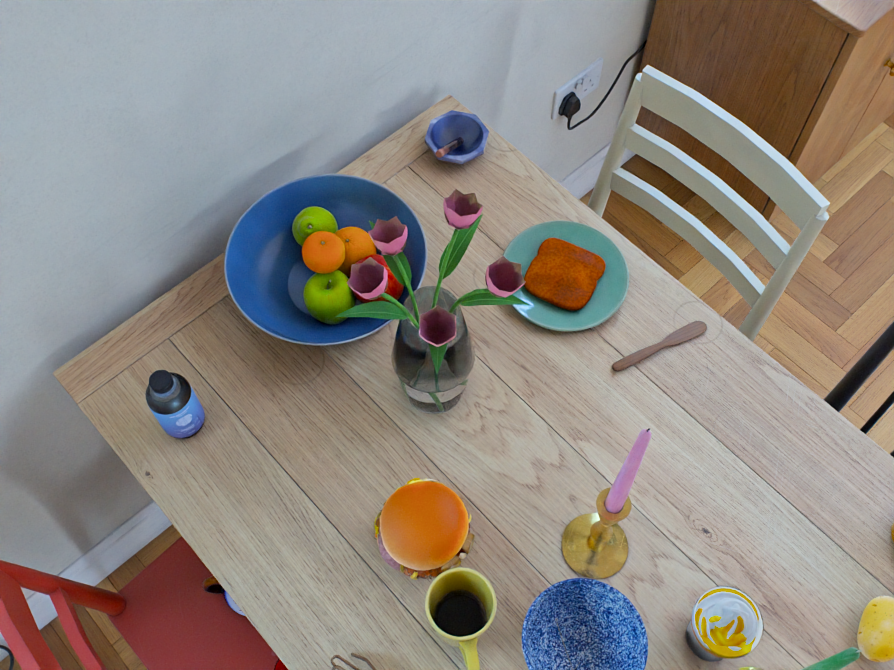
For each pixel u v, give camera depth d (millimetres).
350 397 1386
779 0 1769
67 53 1094
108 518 1882
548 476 1326
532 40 1806
